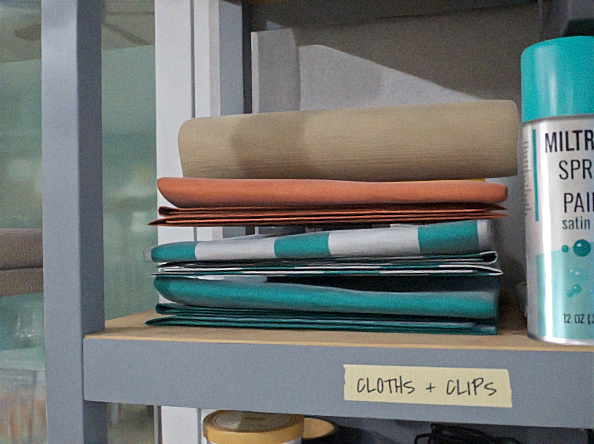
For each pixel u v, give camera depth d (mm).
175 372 481
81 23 513
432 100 872
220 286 529
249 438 534
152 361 487
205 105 1001
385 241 487
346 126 609
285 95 929
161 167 1029
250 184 516
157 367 486
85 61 518
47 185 514
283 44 931
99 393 499
